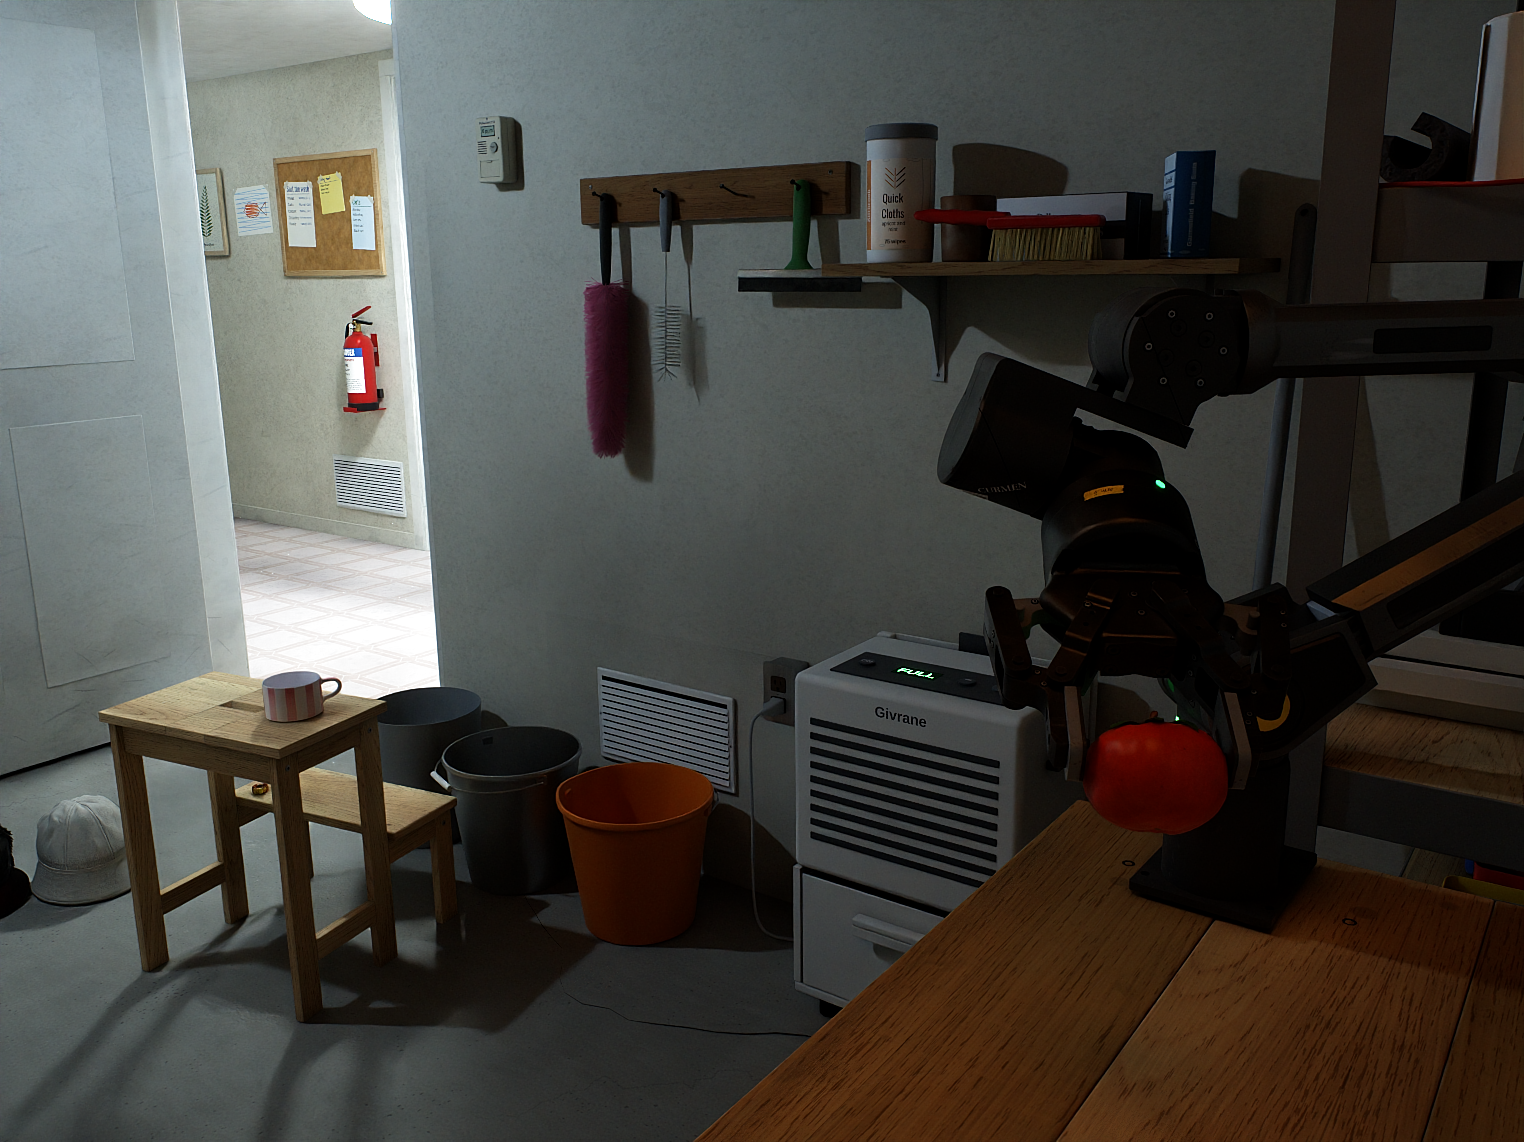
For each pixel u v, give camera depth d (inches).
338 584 198.27
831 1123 21.26
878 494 85.65
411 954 90.90
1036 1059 22.89
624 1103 74.40
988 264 69.40
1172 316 24.66
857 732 75.35
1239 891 27.71
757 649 94.46
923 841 74.08
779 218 86.03
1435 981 25.20
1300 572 33.32
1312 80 65.42
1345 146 30.78
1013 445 25.36
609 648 103.61
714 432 92.88
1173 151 70.13
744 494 92.36
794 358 87.51
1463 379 64.02
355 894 99.76
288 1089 76.06
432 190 105.42
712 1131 21.10
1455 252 29.94
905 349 82.31
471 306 105.37
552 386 101.66
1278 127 66.78
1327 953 26.27
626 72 91.24
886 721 74.04
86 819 99.85
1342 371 25.66
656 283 93.37
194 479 137.28
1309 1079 22.24
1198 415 72.12
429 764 105.28
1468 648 37.16
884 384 83.73
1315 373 25.67
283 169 223.58
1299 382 68.61
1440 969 25.62
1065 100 73.09
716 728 97.96
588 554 102.94
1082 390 25.41
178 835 110.63
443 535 113.18
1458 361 25.56
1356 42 30.22
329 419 230.44
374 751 86.46
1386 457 66.80
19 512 121.39
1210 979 25.37
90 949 92.13
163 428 131.99
